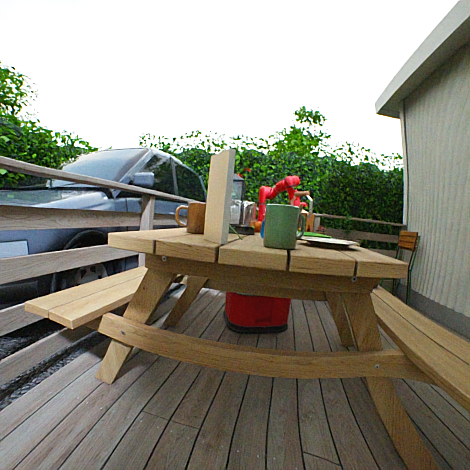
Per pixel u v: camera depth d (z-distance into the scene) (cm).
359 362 61.4
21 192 143.6
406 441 63.1
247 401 89.5
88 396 75.0
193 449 61.7
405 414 62.7
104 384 83.2
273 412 81.2
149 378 97.2
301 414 79.0
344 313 143.8
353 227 397.9
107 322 76.3
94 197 138.4
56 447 60.6
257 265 47.9
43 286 96.7
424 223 216.0
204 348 69.8
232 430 69.8
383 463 63.3
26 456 60.5
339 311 144.4
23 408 70.8
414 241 207.4
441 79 195.3
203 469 56.0
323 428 71.0
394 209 381.2
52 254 84.6
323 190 393.9
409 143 247.6
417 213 232.3
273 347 147.4
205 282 159.7
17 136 235.6
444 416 82.5
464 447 74.4
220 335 161.0
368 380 64.5
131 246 52.6
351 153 380.0
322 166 408.3
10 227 65.2
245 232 93.0
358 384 96.9
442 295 170.4
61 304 67.4
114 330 75.9
